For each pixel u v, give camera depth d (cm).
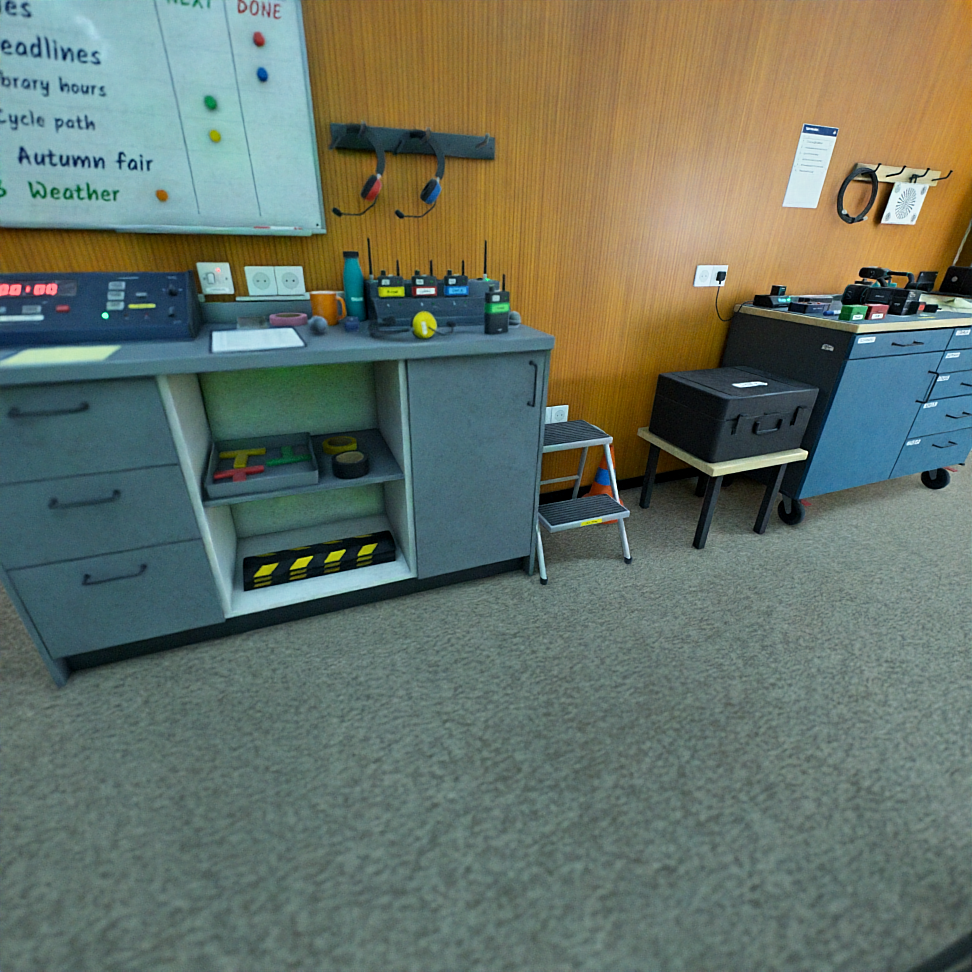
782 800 115.6
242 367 119.5
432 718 133.2
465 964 88.6
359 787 116.3
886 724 134.4
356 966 88.1
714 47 177.2
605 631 163.8
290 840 106.0
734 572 194.1
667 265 208.7
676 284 214.3
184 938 91.0
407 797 114.5
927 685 146.5
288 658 150.8
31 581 124.8
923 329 209.2
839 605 177.8
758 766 122.9
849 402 198.1
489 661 151.3
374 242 164.3
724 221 209.5
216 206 143.5
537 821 110.4
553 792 116.2
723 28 175.5
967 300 242.6
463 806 113.0
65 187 130.3
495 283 169.9
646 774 120.5
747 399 179.5
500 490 166.4
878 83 208.0
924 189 238.0
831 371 192.7
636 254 201.2
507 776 119.4
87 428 114.9
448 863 102.7
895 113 217.6
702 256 213.0
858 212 234.0
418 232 167.8
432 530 163.2
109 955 88.7
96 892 97.0
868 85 206.6
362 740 127.1
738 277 224.8
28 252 134.4
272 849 104.4
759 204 212.2
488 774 119.7
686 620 169.2
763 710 137.6
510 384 150.4
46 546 122.6
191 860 102.3
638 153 183.6
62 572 126.6
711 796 116.1
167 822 108.7
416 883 99.4
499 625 165.3
